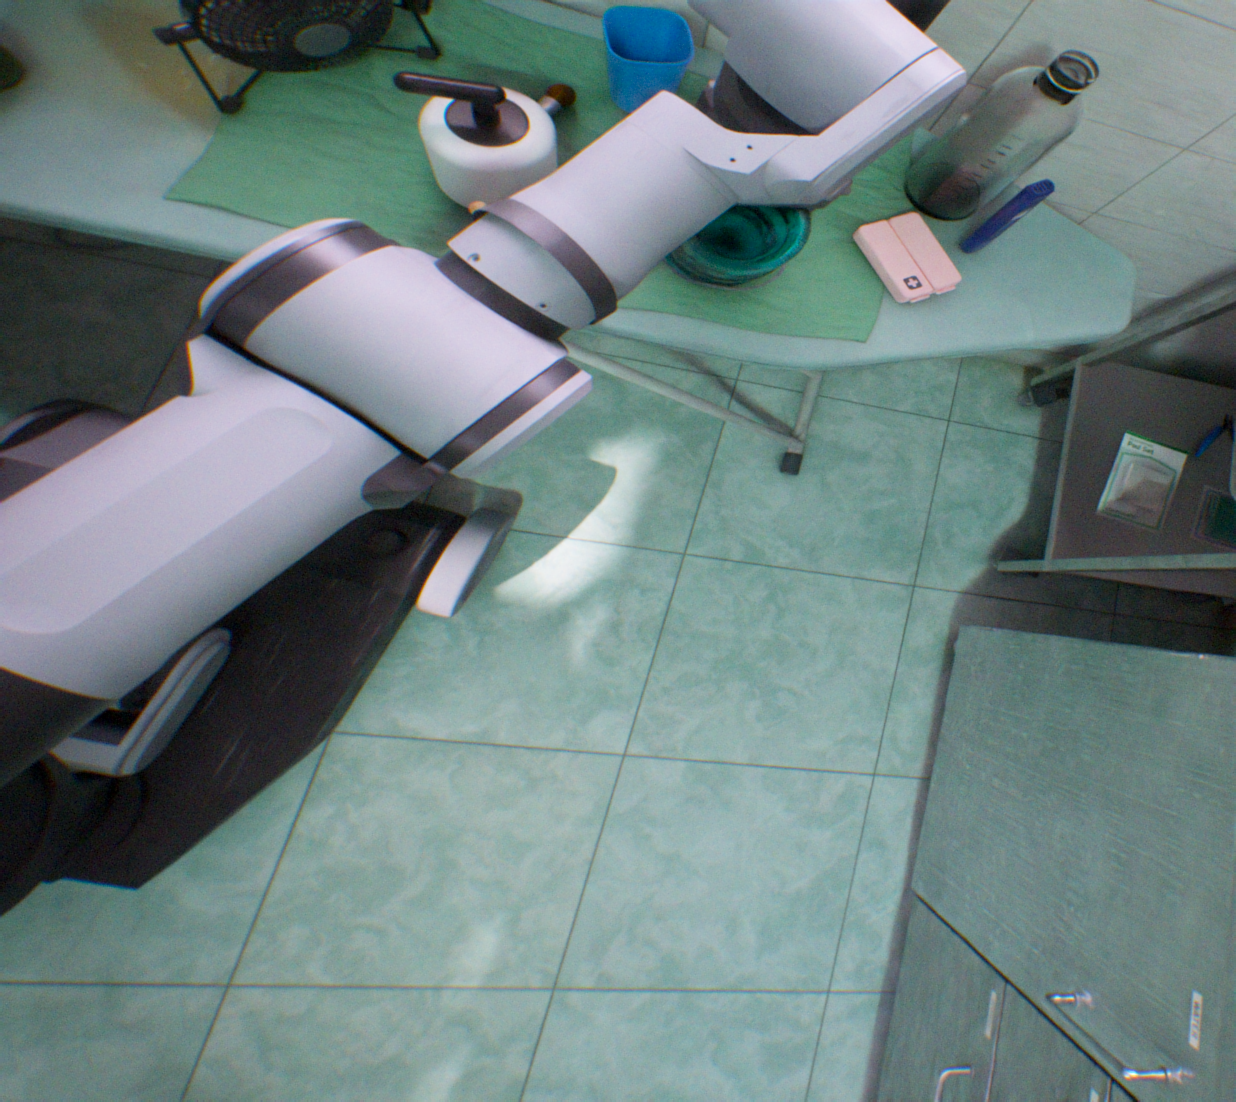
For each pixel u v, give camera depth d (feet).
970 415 5.850
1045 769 3.744
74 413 2.752
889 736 5.147
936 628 5.402
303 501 1.166
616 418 5.140
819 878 4.833
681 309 2.522
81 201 2.136
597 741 4.674
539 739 4.594
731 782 4.822
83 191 2.143
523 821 4.477
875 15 1.335
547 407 1.244
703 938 4.587
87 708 1.060
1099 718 3.505
